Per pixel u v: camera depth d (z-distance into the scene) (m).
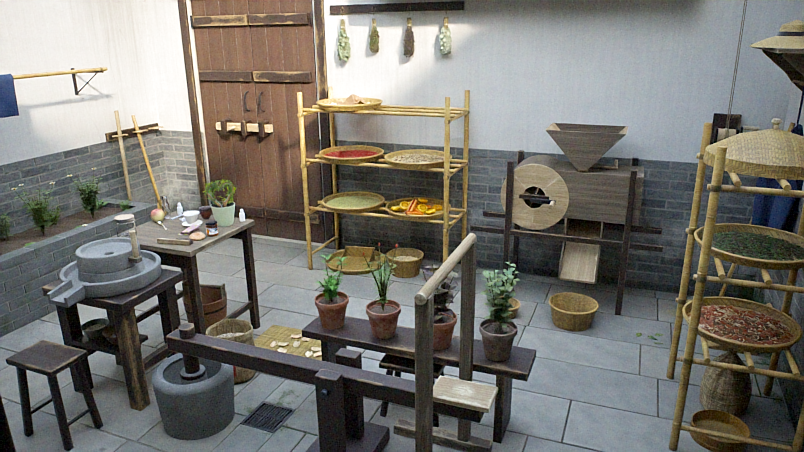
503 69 4.209
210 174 5.496
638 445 2.698
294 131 5.017
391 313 2.798
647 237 4.176
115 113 4.962
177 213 3.777
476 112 4.375
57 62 4.493
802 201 3.090
